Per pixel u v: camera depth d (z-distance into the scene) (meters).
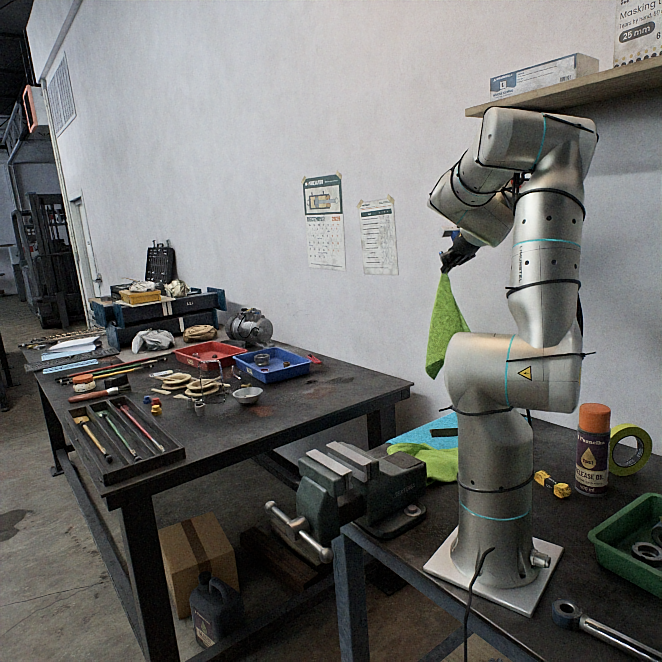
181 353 2.383
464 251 1.400
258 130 2.567
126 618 2.013
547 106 1.247
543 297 0.751
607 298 1.310
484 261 1.599
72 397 1.950
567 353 0.717
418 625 1.871
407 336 1.961
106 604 2.098
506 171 0.915
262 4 2.320
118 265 5.543
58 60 5.971
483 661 1.500
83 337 3.127
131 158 4.398
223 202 3.067
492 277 1.587
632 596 0.805
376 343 2.126
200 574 1.836
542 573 0.854
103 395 1.986
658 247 1.190
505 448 0.787
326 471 0.943
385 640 1.816
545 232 0.762
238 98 2.670
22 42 7.421
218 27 2.695
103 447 1.523
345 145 2.038
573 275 0.759
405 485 1.053
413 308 1.903
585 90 1.096
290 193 2.440
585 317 1.367
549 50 1.306
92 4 4.444
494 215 1.179
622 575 0.841
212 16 2.725
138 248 4.771
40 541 2.572
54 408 1.908
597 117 1.243
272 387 1.959
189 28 2.980
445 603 0.875
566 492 1.074
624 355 1.303
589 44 1.226
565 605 0.775
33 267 8.746
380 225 1.958
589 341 1.371
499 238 1.194
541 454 1.280
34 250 12.901
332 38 1.976
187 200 3.533
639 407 1.298
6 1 6.045
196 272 3.664
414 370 1.966
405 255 1.882
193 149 3.277
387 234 1.936
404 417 2.071
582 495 1.089
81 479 3.196
